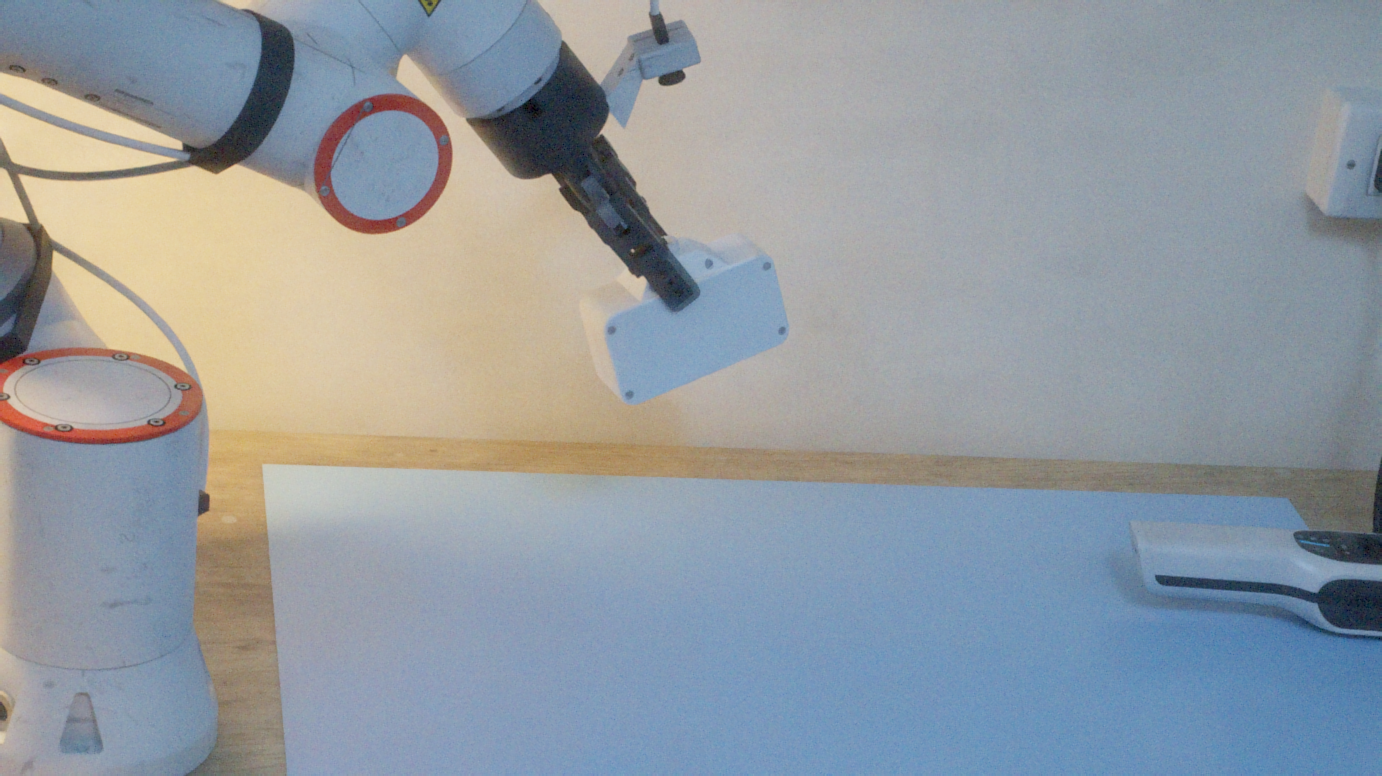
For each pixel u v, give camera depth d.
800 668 1.990
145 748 1.755
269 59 1.647
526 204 2.165
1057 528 2.219
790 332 2.251
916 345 2.276
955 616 2.081
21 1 1.555
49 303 1.793
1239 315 2.319
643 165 2.168
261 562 2.018
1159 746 1.964
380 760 1.825
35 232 1.813
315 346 2.183
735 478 2.222
